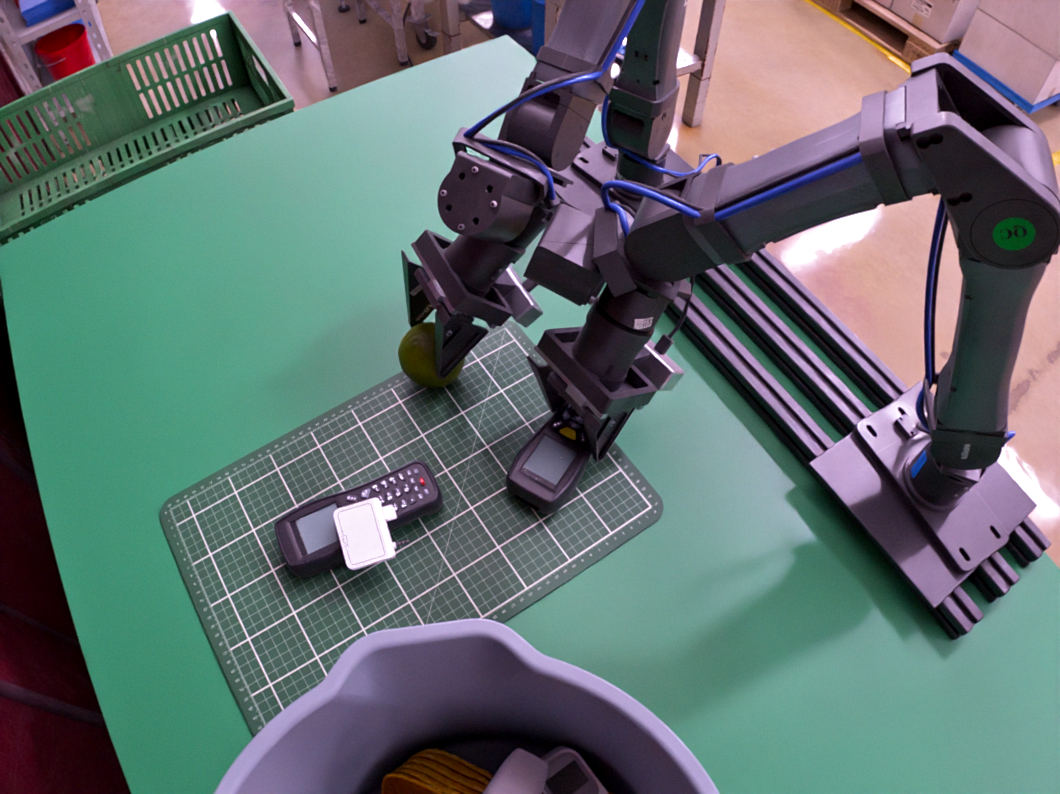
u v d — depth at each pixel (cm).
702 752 58.9
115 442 75.6
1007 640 63.1
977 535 64.5
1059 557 158.1
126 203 97.1
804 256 211.7
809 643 64.0
